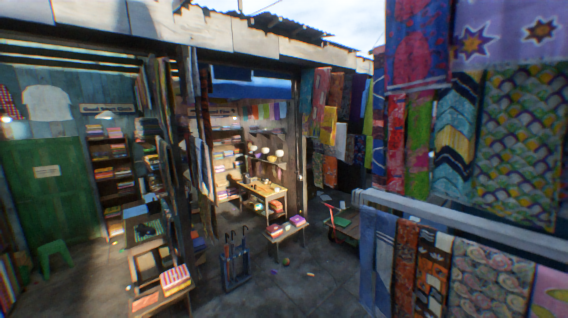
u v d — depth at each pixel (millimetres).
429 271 947
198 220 4604
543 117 701
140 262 2972
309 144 5378
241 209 4980
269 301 2525
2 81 3038
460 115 878
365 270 1235
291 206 4289
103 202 3955
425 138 987
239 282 2745
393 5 801
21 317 2440
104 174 3724
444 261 892
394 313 1149
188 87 2057
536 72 701
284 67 3247
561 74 660
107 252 3596
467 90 845
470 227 875
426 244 943
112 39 1925
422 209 1018
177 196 2478
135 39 2032
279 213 4306
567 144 693
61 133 3491
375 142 1210
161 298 2151
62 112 3414
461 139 889
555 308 667
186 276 2263
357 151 4008
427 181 1021
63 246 3166
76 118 3582
